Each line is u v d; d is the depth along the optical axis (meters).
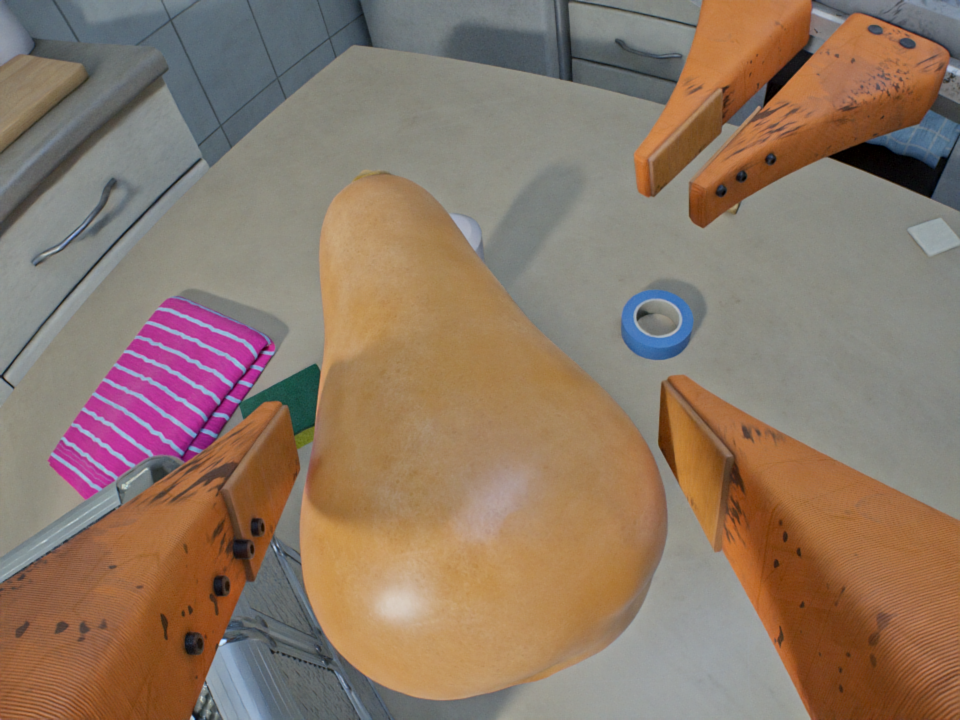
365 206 0.133
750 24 0.146
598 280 0.585
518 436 0.091
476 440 0.090
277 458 0.097
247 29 1.278
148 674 0.051
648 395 0.515
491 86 0.781
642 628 0.418
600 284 0.583
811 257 0.571
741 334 0.535
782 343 0.524
